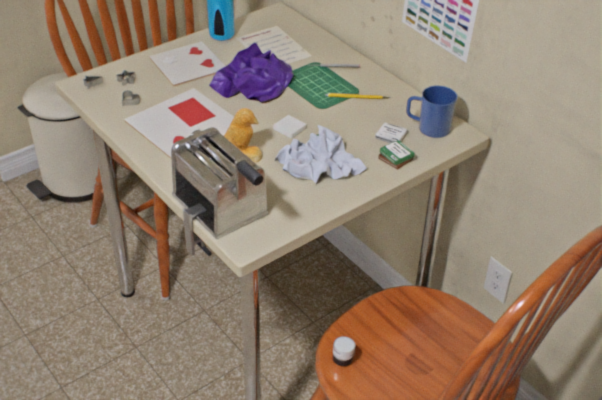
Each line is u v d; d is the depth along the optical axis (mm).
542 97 1833
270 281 2665
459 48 1974
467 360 1398
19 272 2680
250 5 2637
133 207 2913
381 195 1837
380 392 1822
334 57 2241
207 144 1759
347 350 1838
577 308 2009
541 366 2203
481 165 2077
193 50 2238
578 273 1564
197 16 2944
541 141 1886
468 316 1979
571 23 1695
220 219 1693
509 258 2132
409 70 2151
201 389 2358
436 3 1976
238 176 1621
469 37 1934
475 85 1982
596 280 1923
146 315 2555
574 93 1759
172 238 2803
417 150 1950
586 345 2035
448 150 1951
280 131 1987
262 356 2446
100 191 2712
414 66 2129
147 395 2341
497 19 1846
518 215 2043
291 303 2598
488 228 2151
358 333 1939
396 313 1987
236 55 2152
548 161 1894
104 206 2915
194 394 2346
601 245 1508
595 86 1710
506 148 1984
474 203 2155
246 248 1705
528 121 1894
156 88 2122
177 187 1799
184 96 2086
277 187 1846
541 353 2182
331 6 2305
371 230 2597
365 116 2046
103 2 2424
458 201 2204
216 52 2251
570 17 1691
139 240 2794
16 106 2889
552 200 1932
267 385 2371
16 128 2936
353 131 2000
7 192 2963
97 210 2780
